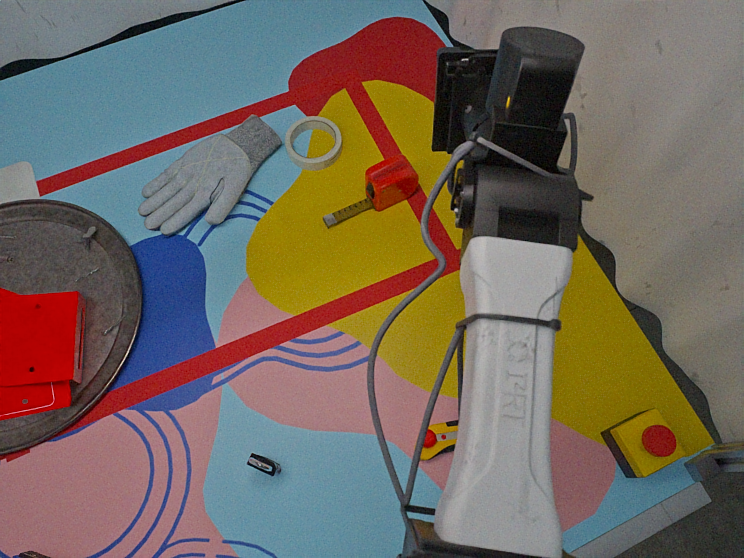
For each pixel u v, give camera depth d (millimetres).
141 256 835
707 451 719
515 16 810
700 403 1650
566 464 728
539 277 322
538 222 337
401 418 749
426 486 716
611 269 1813
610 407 756
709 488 1560
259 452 730
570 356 783
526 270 323
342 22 1017
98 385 753
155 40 997
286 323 797
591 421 749
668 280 723
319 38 1001
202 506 705
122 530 693
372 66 978
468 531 277
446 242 848
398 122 933
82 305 785
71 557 681
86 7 926
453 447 718
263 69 973
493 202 337
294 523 698
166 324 795
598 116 747
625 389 766
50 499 706
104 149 908
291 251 841
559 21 710
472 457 292
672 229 667
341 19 1019
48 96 948
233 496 709
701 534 1514
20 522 695
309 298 812
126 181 885
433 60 984
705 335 693
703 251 642
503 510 280
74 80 961
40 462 723
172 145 911
